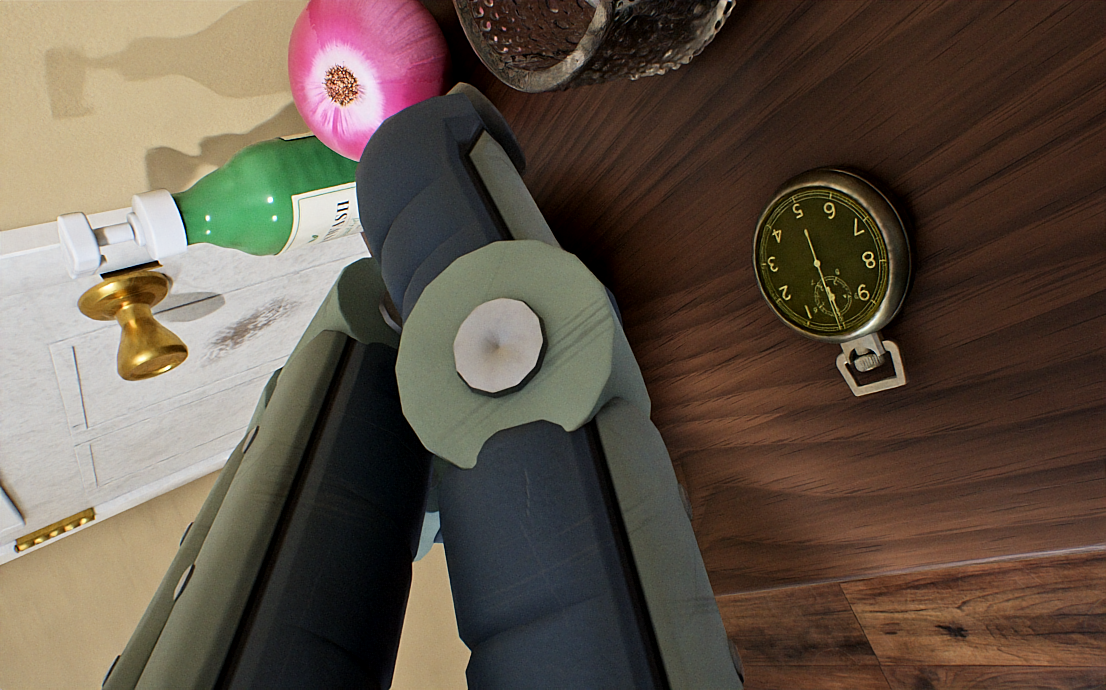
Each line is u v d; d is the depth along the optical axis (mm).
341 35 286
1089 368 177
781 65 212
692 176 250
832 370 231
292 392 50
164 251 340
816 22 200
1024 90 169
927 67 183
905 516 228
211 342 753
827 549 256
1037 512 197
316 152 361
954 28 176
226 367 856
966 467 208
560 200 306
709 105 235
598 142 279
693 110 241
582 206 297
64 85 341
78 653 1155
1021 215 177
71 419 742
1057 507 192
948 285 196
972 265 189
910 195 196
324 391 51
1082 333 175
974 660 1114
